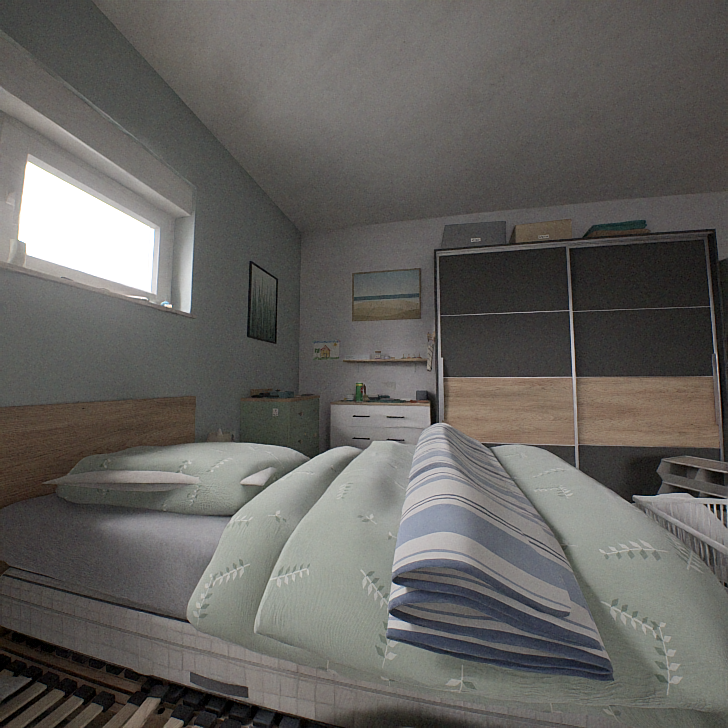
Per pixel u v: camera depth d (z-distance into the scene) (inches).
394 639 18.46
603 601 19.31
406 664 18.77
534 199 112.49
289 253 127.24
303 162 93.75
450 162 93.67
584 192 107.55
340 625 20.42
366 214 123.87
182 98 71.05
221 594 25.09
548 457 44.21
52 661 34.06
